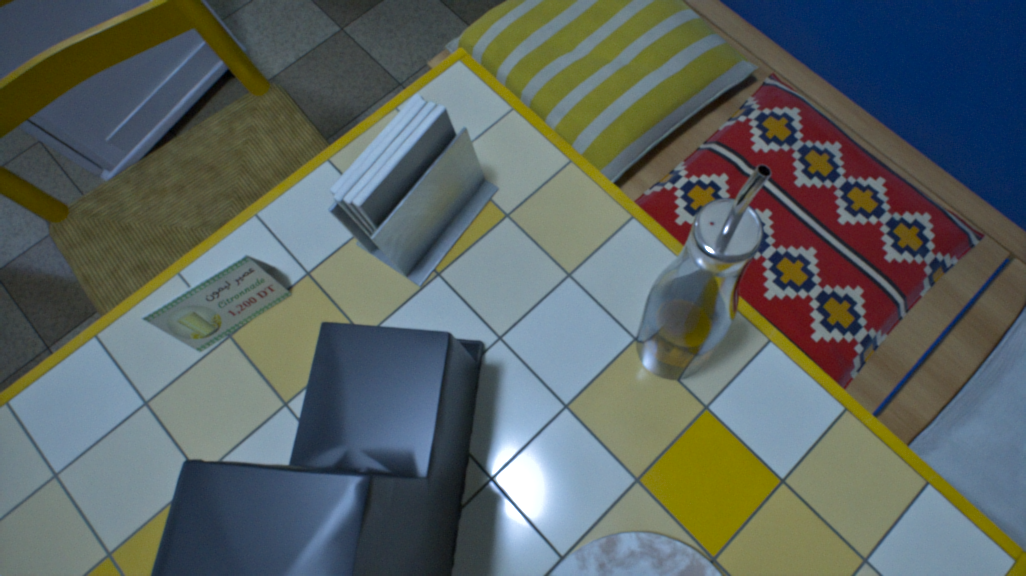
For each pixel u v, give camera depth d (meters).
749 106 0.914
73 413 0.480
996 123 0.809
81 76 0.773
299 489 0.259
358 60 1.490
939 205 0.856
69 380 0.489
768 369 0.490
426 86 0.578
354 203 0.414
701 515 0.455
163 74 1.324
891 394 0.839
